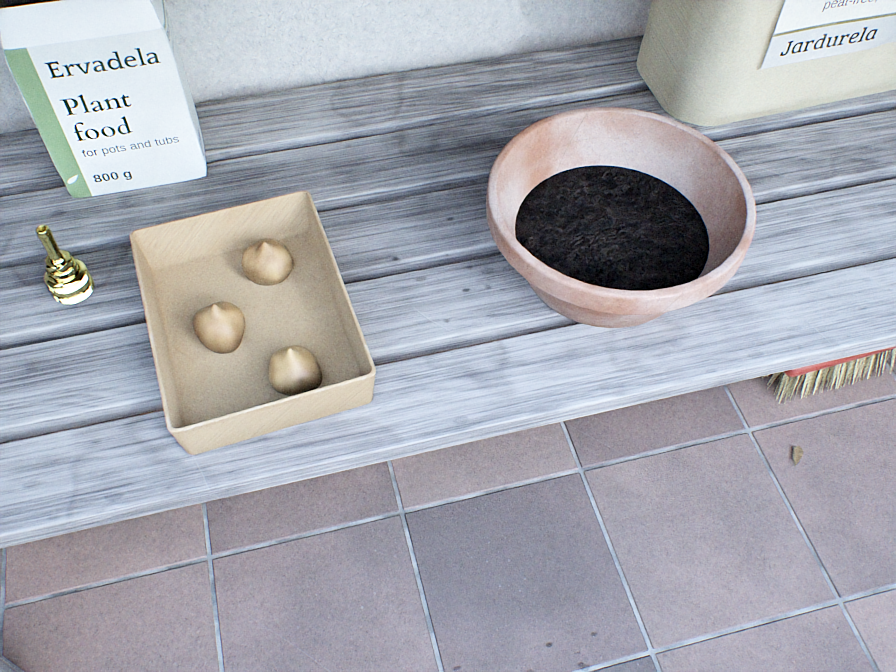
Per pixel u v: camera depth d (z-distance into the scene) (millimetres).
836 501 932
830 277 748
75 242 761
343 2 877
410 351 709
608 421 986
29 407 663
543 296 704
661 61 864
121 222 775
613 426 982
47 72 685
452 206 792
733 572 884
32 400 666
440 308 723
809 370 963
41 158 821
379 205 791
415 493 931
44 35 663
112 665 824
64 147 743
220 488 629
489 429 663
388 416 662
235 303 720
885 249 773
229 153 836
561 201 743
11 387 673
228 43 881
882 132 857
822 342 708
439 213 786
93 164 764
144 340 700
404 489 934
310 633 843
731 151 839
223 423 613
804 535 910
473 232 773
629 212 735
